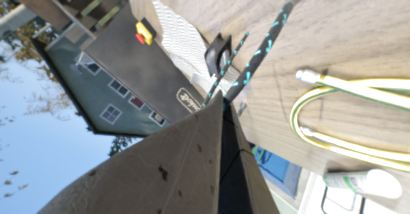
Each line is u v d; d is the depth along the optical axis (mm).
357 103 205
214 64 275
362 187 289
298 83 252
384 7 122
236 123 56
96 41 556
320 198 1391
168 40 497
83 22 1095
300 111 309
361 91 165
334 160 369
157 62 710
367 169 305
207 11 270
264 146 737
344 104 221
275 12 186
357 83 175
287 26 189
